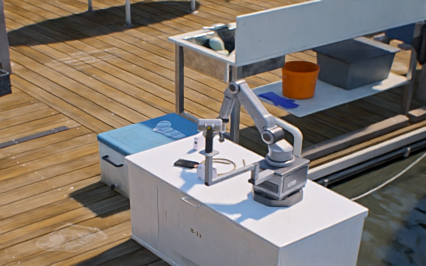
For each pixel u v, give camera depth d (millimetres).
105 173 4886
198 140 4108
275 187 3569
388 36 6127
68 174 5066
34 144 5443
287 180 3558
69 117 5832
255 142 5458
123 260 4233
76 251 4308
